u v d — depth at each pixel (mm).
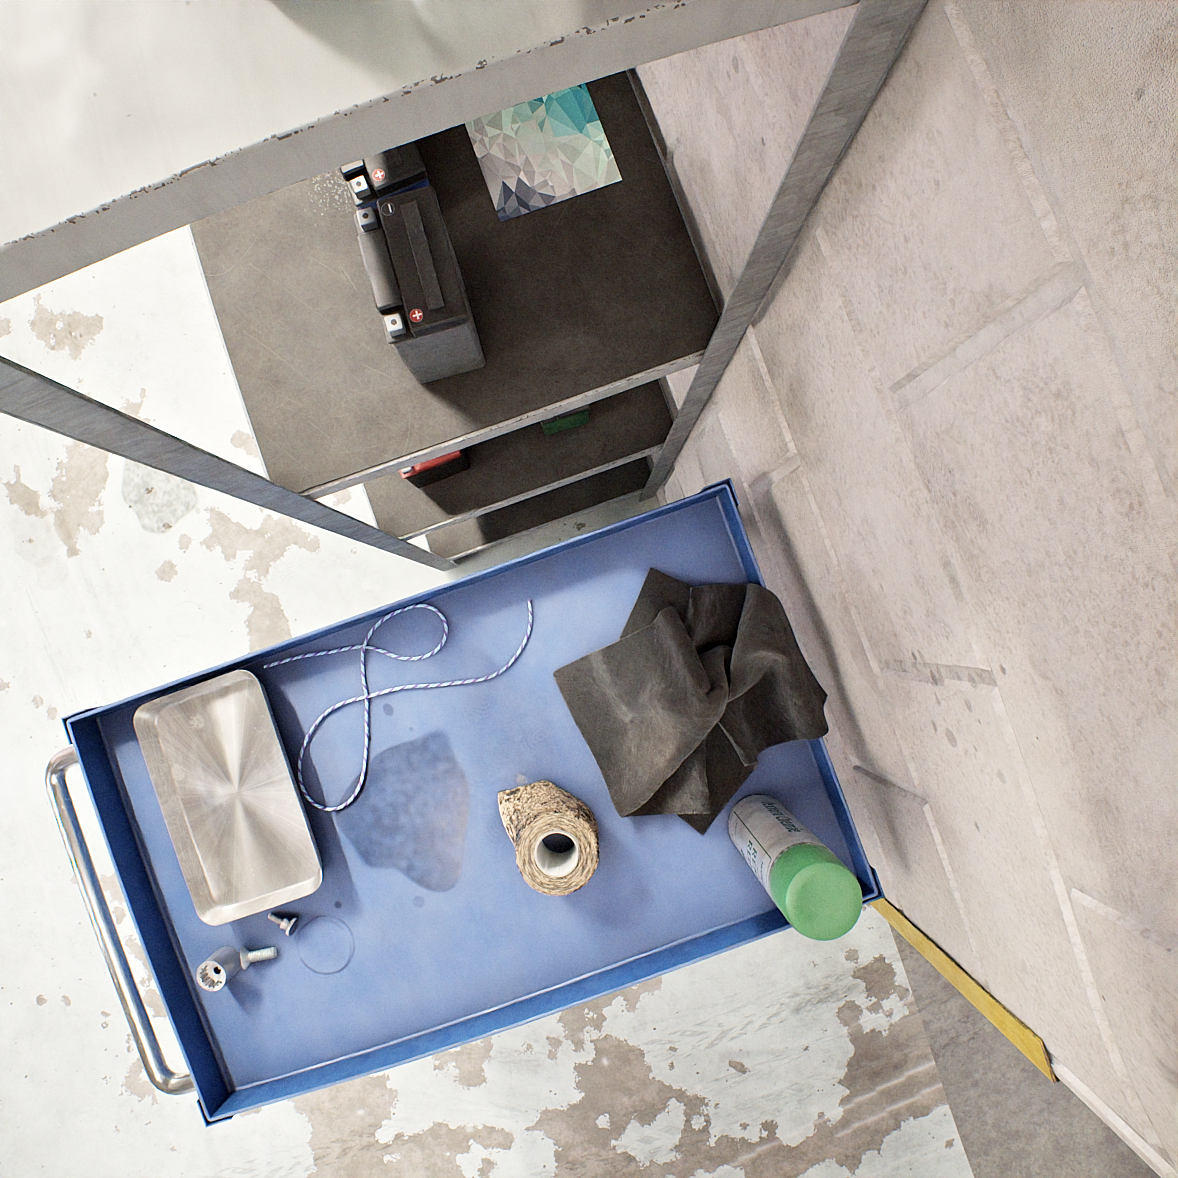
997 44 307
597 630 868
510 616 869
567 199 780
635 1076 1629
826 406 624
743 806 833
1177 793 358
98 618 1678
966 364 428
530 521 1558
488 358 772
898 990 1637
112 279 1717
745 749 820
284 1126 1622
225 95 290
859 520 638
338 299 775
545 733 862
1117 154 271
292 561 1684
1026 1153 1618
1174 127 248
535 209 779
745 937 809
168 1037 1632
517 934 851
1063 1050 580
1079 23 269
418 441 768
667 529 874
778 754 861
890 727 739
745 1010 1636
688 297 775
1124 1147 1619
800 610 900
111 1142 1620
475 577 828
